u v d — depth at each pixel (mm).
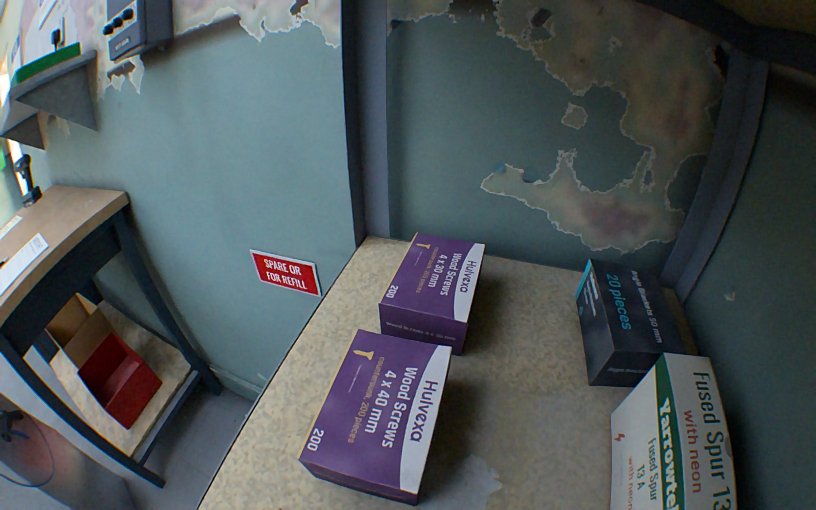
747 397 170
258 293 664
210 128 445
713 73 220
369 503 182
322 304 339
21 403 646
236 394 1128
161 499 682
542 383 264
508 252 443
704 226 300
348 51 289
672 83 251
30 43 360
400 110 367
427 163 399
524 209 400
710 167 260
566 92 303
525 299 350
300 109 394
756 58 156
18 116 373
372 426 188
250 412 231
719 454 106
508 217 413
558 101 312
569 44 270
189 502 715
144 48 337
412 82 343
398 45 319
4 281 286
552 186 372
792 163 140
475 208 418
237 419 1039
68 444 465
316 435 179
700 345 278
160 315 810
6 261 350
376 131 357
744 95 195
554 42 274
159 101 433
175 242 662
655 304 263
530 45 284
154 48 367
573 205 377
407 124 375
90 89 449
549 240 415
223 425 1006
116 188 628
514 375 273
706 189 275
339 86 364
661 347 221
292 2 304
